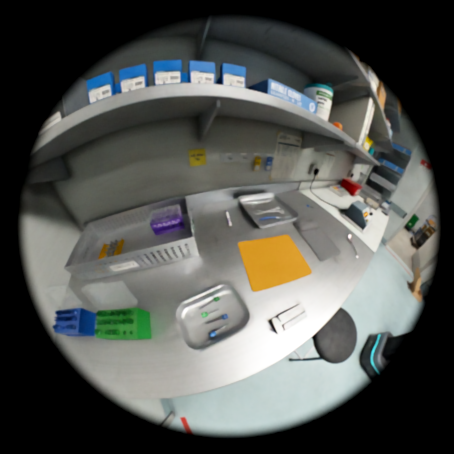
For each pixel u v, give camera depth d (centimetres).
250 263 37.6
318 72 24.0
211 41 15.5
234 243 44.2
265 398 37.9
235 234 47.6
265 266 36.7
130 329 16.1
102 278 28.3
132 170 39.2
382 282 94.2
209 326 23.4
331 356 27.4
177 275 33.7
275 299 28.9
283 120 34.1
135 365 13.3
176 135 38.2
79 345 10.3
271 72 28.6
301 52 15.7
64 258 25.6
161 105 16.5
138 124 29.4
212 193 60.6
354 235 47.6
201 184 56.8
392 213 126.2
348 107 33.0
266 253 40.5
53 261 19.4
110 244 37.5
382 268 111.2
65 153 19.1
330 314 23.3
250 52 21.0
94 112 8.5
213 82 17.2
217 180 58.6
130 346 16.4
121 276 30.5
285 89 20.1
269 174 67.5
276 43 14.6
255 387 46.3
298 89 35.6
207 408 32.0
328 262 36.8
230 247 42.7
